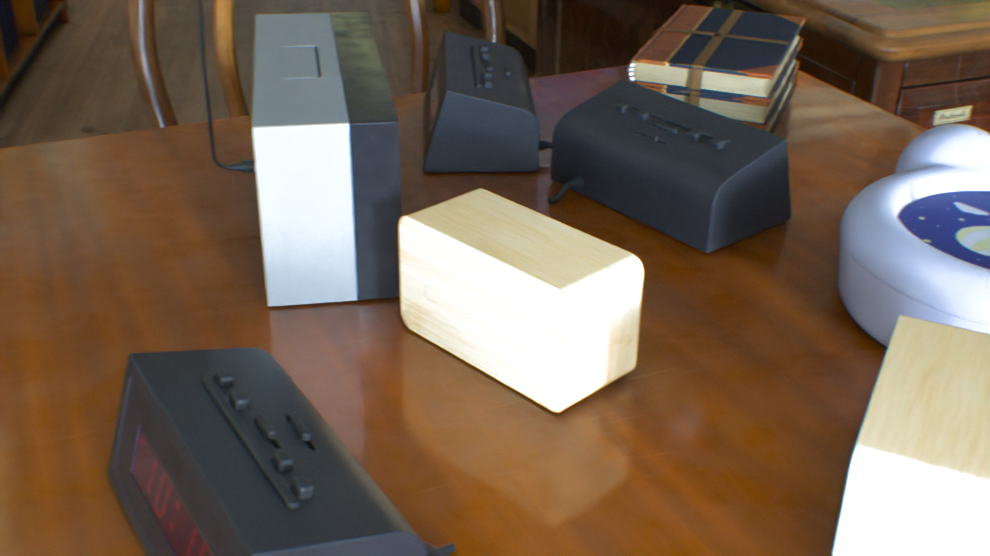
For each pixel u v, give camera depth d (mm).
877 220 643
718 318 666
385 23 3829
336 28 780
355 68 706
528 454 550
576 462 545
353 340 639
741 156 737
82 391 591
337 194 641
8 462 539
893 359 496
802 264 728
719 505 519
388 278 672
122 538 494
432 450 551
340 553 413
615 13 1602
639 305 587
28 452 546
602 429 569
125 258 721
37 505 512
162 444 468
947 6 1164
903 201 684
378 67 708
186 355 514
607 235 760
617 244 749
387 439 559
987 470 429
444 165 843
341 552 414
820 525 508
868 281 629
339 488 443
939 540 435
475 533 500
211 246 737
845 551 455
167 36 3656
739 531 504
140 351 625
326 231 651
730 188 724
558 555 488
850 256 646
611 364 588
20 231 752
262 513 416
